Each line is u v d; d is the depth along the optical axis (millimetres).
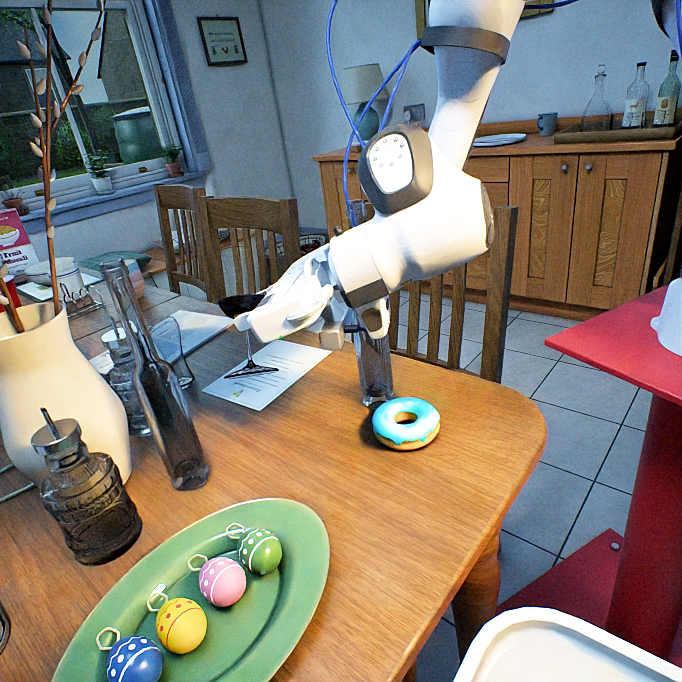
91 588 526
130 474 681
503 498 559
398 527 543
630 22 2127
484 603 824
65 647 470
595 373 2026
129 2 2860
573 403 1871
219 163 3403
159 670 413
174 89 3048
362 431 703
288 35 3336
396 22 2805
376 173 517
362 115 628
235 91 3380
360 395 787
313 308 494
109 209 2882
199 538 544
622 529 1351
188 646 427
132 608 481
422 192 499
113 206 2896
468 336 2458
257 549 490
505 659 415
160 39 2927
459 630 903
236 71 3353
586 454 1623
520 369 2129
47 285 1557
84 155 2852
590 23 2220
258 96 3534
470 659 403
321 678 413
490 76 587
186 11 3001
